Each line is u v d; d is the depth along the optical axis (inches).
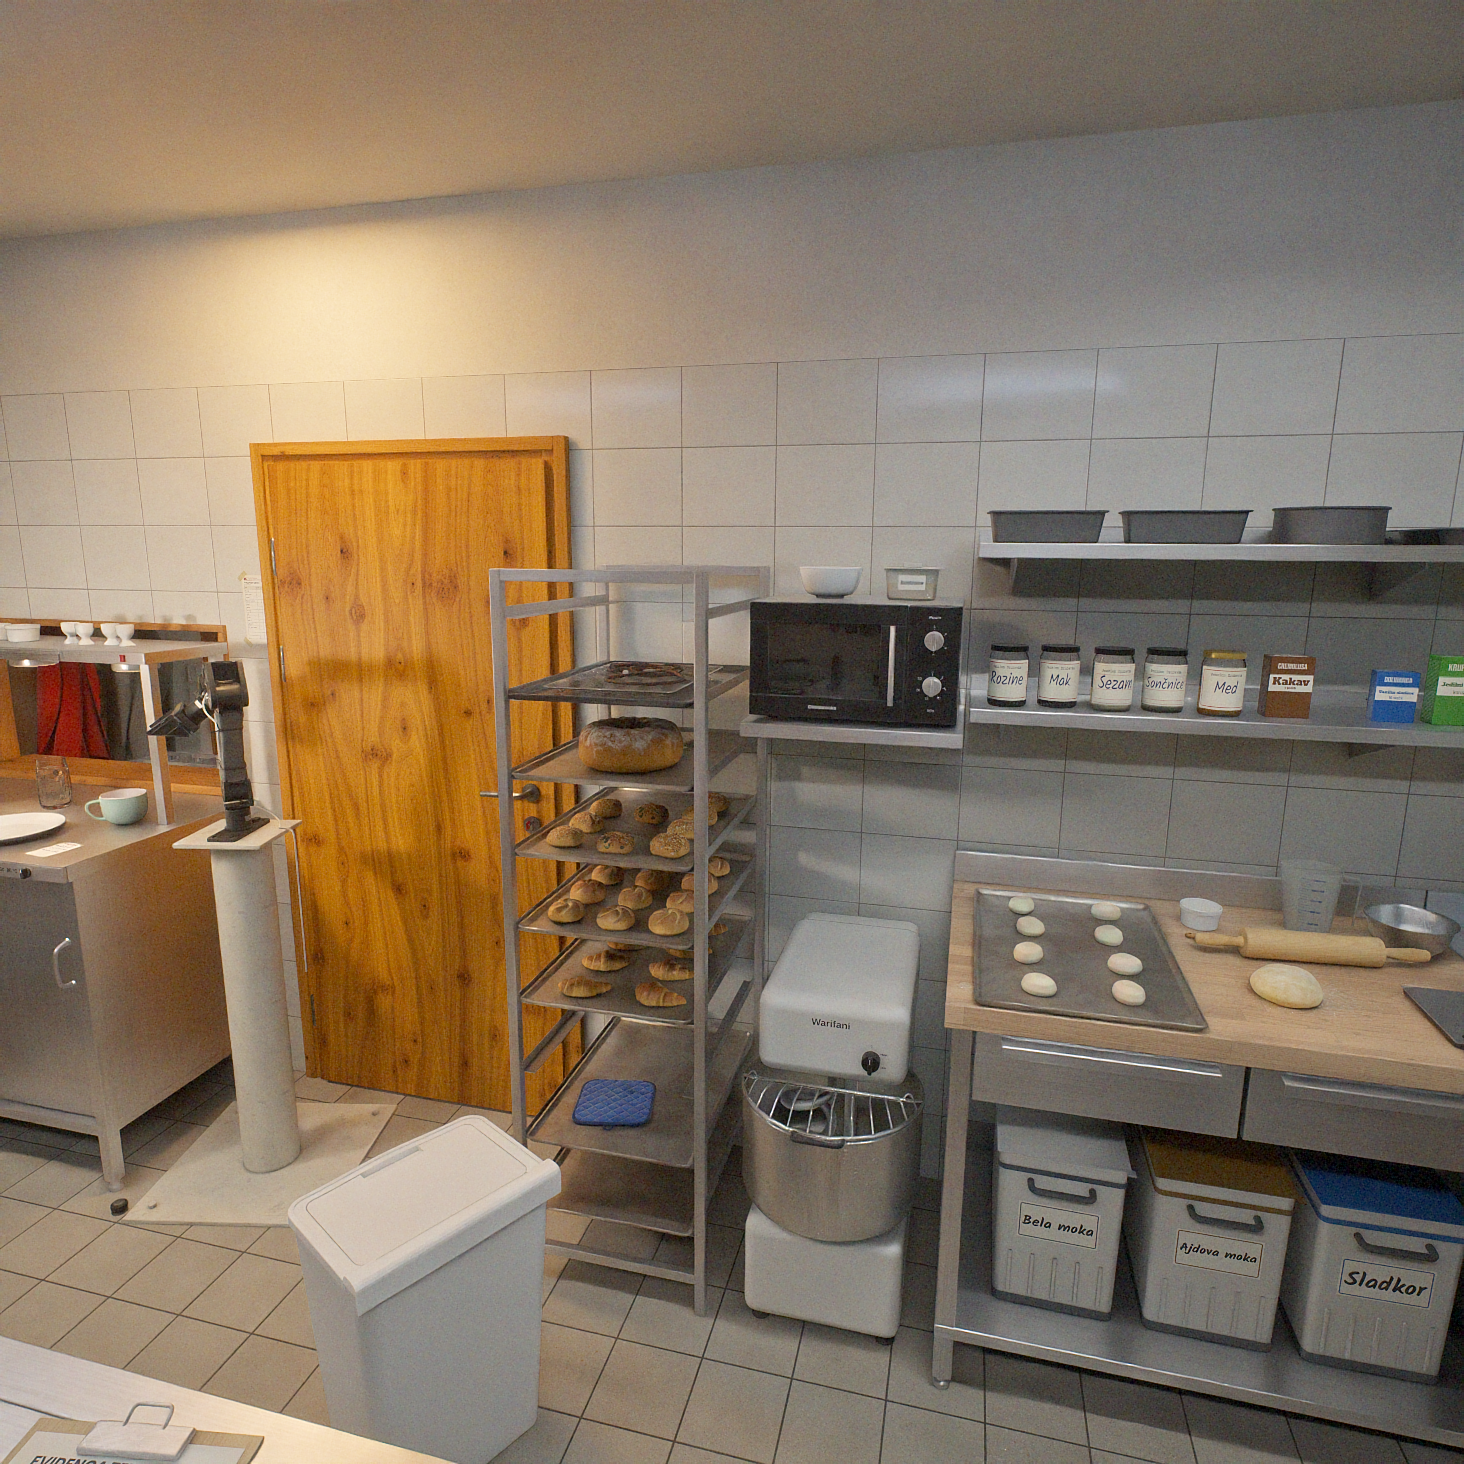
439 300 98.32
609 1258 85.52
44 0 61.74
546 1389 76.73
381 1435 62.51
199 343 106.54
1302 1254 73.30
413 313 99.33
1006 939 80.01
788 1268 80.41
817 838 98.63
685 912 84.59
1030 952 75.06
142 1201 97.61
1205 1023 65.10
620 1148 84.18
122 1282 87.52
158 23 64.38
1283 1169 73.33
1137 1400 76.11
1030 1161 75.11
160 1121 111.93
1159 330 82.09
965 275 85.18
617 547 98.16
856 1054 77.58
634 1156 82.37
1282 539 75.28
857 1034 77.21
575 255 93.82
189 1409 36.23
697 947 77.13
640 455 95.68
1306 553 71.78
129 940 99.46
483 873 108.49
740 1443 72.22
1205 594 84.84
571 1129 86.87
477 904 109.50
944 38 65.57
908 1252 91.94
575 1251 86.35
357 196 96.12
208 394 107.13
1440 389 77.47
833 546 92.47
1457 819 83.12
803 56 68.11
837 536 92.19
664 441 94.77
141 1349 80.28
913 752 94.32
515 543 99.69
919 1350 80.71
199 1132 109.89
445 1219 65.07
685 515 95.67
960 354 86.25
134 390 109.54
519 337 96.88
